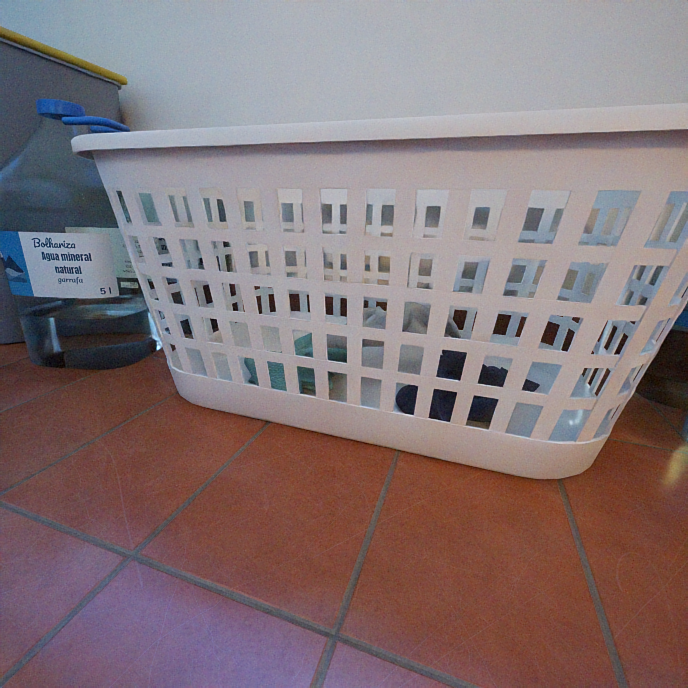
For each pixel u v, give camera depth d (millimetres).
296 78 634
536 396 286
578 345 261
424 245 266
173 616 206
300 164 270
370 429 354
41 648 189
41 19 759
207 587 223
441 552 250
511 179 232
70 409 414
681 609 218
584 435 297
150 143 292
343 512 281
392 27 567
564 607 217
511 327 566
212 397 409
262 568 235
